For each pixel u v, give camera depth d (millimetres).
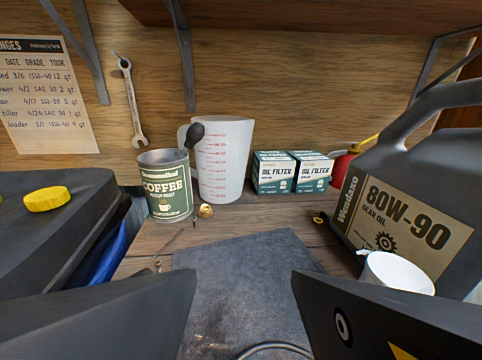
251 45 427
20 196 325
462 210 159
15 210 280
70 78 429
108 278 311
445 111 532
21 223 231
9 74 417
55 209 260
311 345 69
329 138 540
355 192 282
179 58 428
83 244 271
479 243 150
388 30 408
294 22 368
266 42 427
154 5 303
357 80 477
